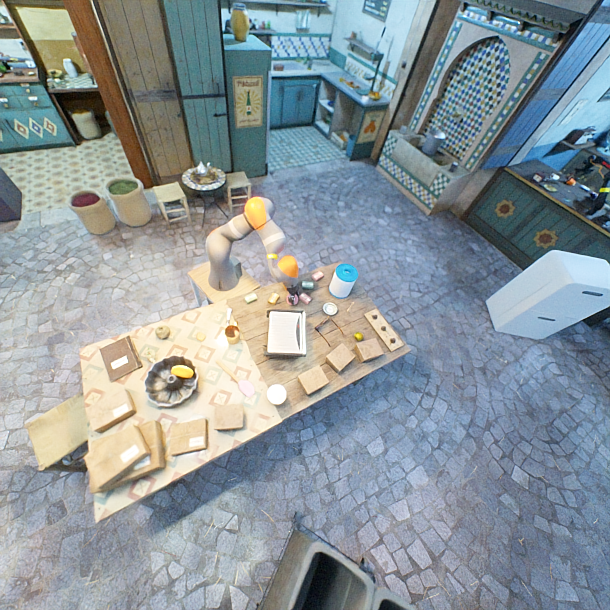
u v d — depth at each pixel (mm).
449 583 1675
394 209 3907
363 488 1911
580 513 1975
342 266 1790
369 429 2141
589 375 2665
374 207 3881
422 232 3672
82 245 2876
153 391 1377
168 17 2120
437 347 2649
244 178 3243
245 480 1859
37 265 2668
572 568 1786
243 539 1684
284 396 1391
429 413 2269
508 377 2547
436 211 3920
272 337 1549
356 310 1845
